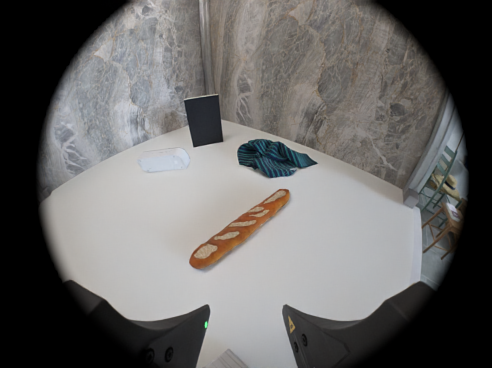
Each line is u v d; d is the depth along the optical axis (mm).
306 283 194
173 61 576
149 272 199
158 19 401
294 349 64
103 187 377
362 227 265
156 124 678
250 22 426
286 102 529
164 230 272
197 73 699
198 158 498
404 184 338
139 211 308
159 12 380
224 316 159
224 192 363
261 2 346
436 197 1319
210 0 452
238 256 236
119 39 342
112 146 548
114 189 370
